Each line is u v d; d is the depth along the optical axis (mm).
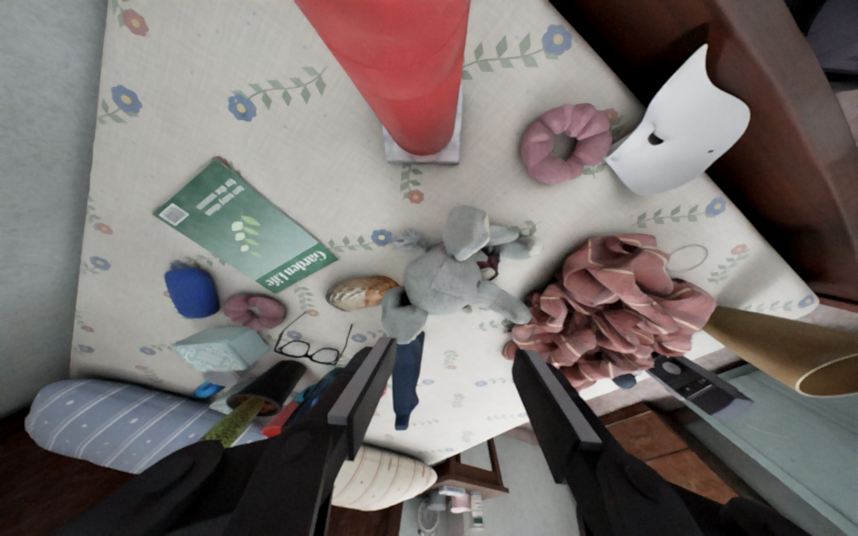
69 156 316
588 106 227
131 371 526
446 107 160
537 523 1116
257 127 263
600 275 291
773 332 303
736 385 1127
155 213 315
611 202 306
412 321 173
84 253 363
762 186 293
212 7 212
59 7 232
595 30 238
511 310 195
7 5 212
